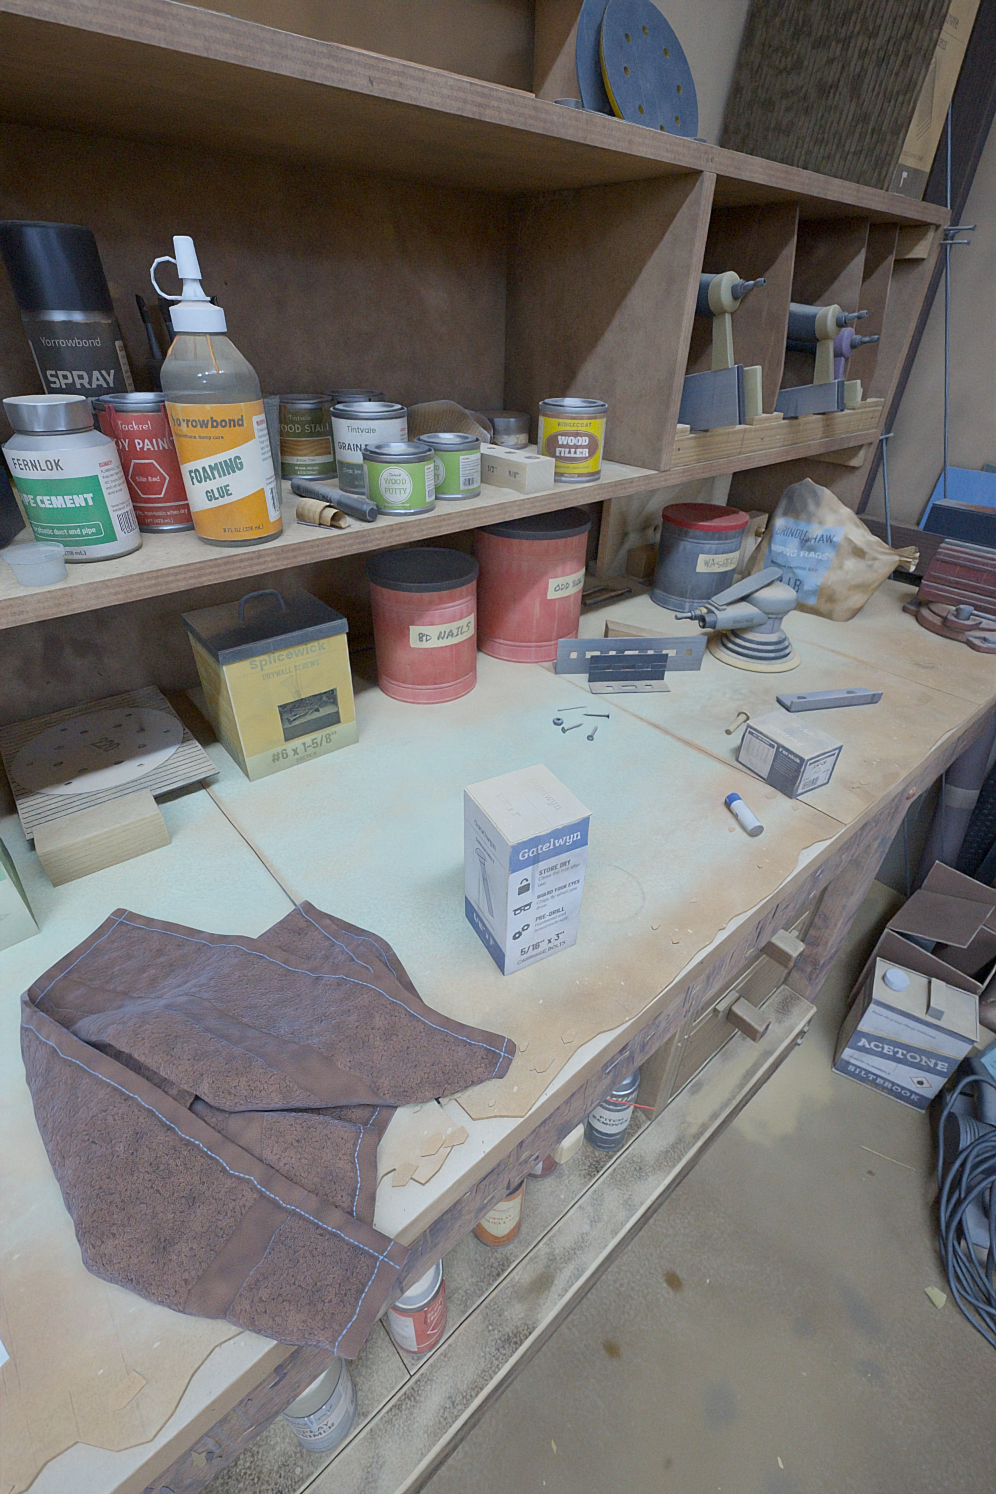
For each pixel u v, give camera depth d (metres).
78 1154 0.337
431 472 0.580
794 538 1.008
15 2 0.307
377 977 0.427
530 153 0.561
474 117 0.461
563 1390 0.912
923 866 1.462
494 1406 0.897
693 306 0.680
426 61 0.680
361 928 0.492
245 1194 0.338
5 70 0.386
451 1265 0.803
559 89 0.726
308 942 0.469
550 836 0.408
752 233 0.810
